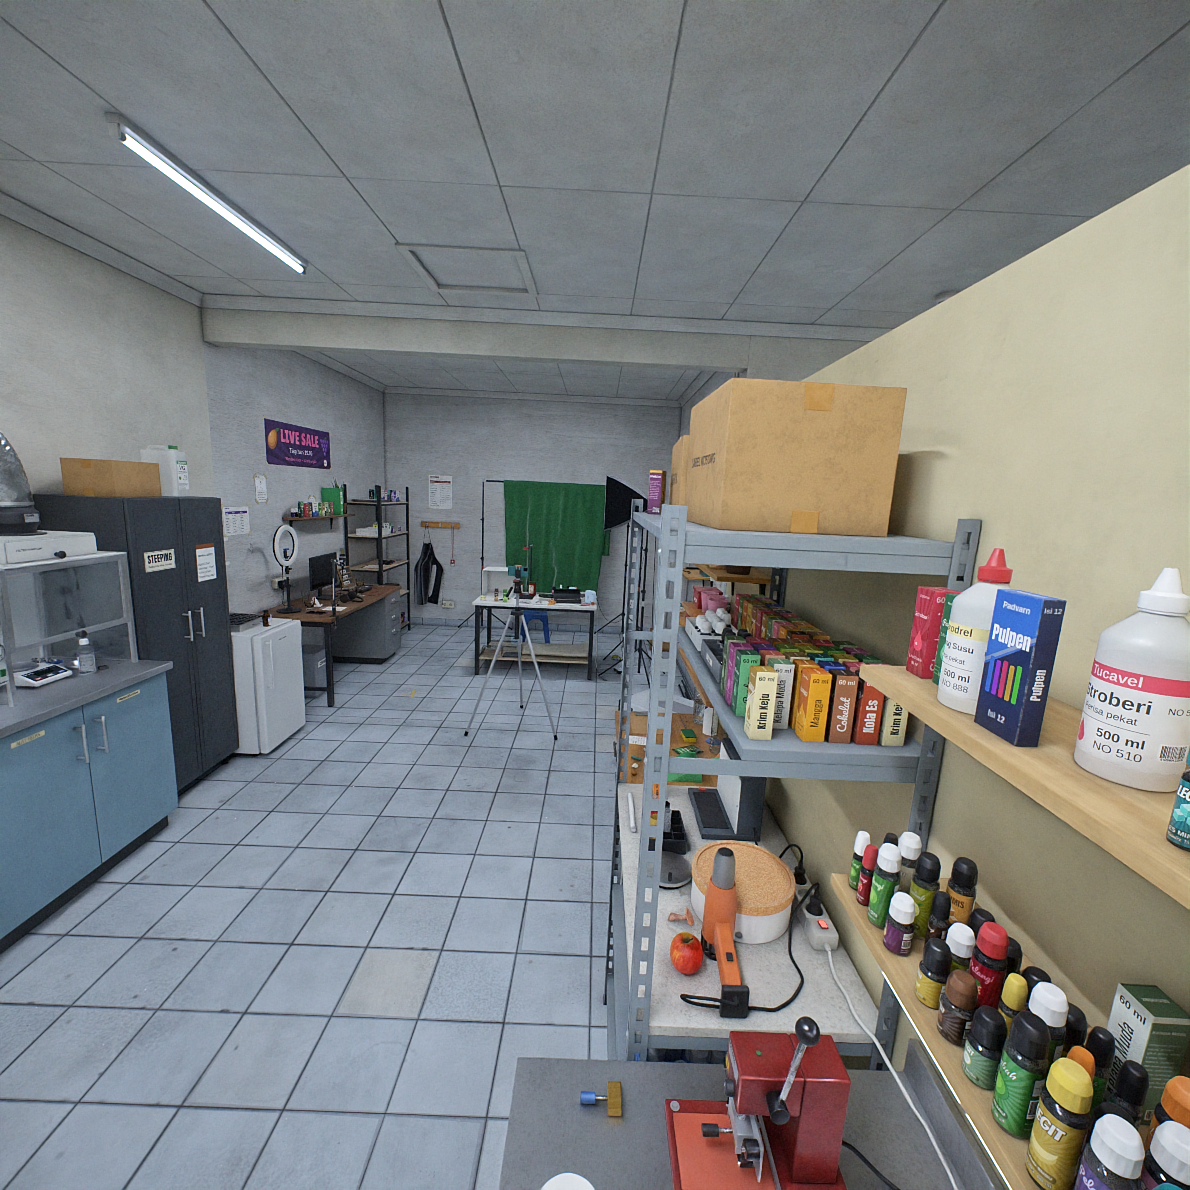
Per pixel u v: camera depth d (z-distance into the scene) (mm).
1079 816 452
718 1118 877
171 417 3524
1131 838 412
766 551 881
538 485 6797
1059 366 738
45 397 2724
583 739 4204
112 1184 1454
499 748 3994
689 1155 826
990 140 1782
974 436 901
